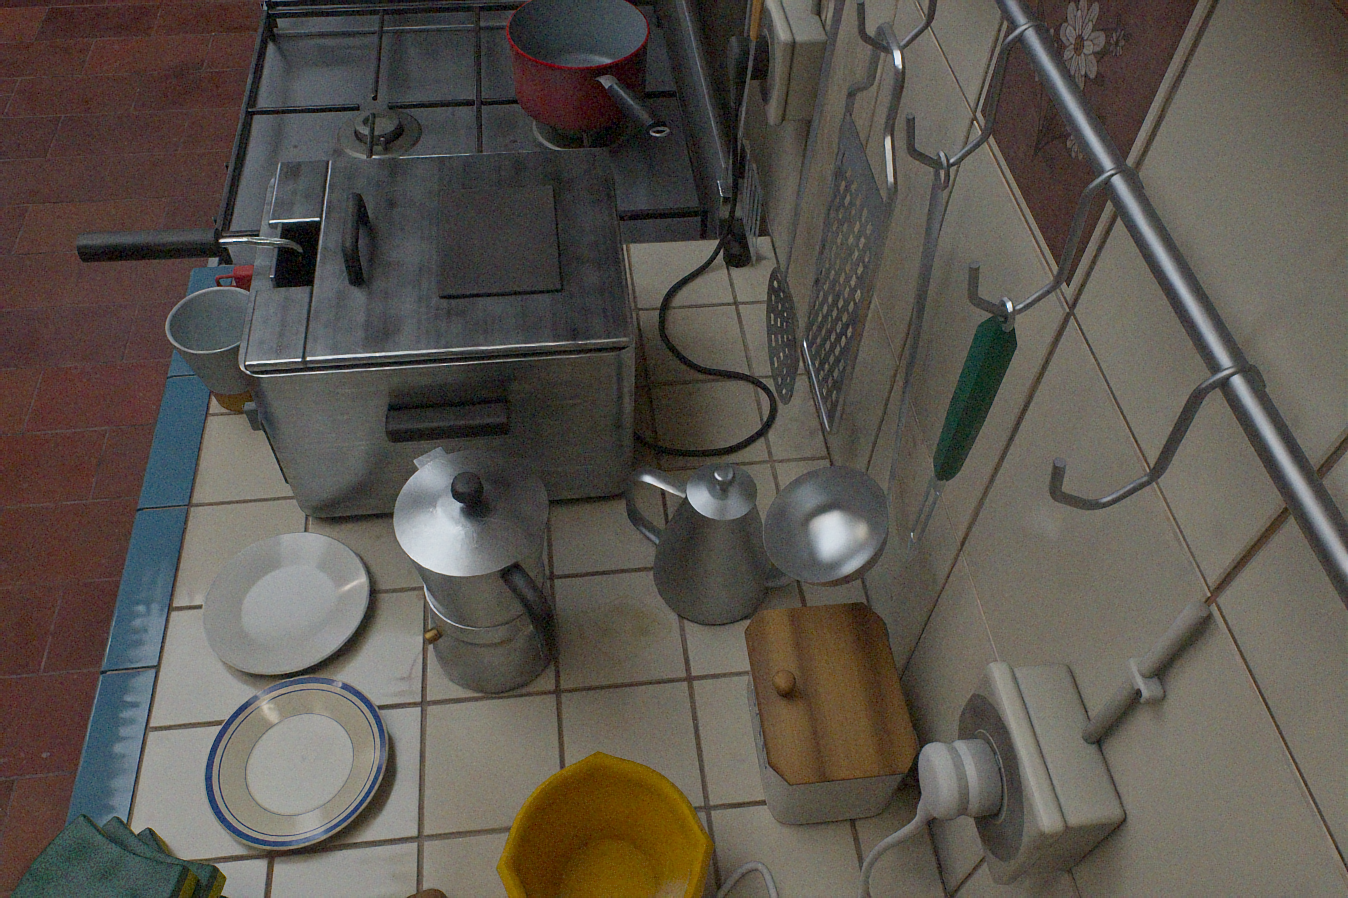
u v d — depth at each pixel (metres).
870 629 0.729
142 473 1.990
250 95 1.225
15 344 2.181
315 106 1.213
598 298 0.772
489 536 0.666
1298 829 0.358
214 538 0.871
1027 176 0.523
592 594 0.849
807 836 0.735
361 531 0.880
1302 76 0.331
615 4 1.223
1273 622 0.363
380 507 0.865
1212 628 0.399
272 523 0.882
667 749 0.771
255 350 0.731
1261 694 0.375
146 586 0.842
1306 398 0.339
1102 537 0.475
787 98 0.890
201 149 2.593
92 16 2.942
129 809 0.735
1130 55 0.425
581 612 0.839
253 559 0.845
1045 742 0.488
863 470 0.848
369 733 0.759
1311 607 0.344
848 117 0.584
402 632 0.823
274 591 0.835
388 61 1.345
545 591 0.760
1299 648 0.351
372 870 0.714
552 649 0.677
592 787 0.687
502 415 0.769
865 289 0.574
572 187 0.849
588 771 0.676
